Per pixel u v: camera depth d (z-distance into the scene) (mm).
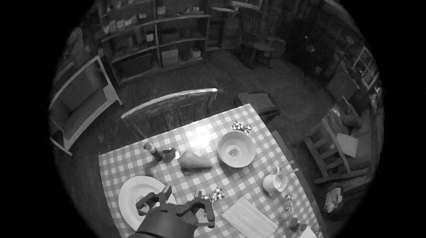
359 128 1003
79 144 960
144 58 1490
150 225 92
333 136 880
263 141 579
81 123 907
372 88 1224
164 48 1634
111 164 403
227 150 529
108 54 1090
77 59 533
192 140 537
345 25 1264
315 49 2589
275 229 338
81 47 532
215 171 478
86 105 969
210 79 1882
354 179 582
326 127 926
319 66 2650
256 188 454
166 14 1343
